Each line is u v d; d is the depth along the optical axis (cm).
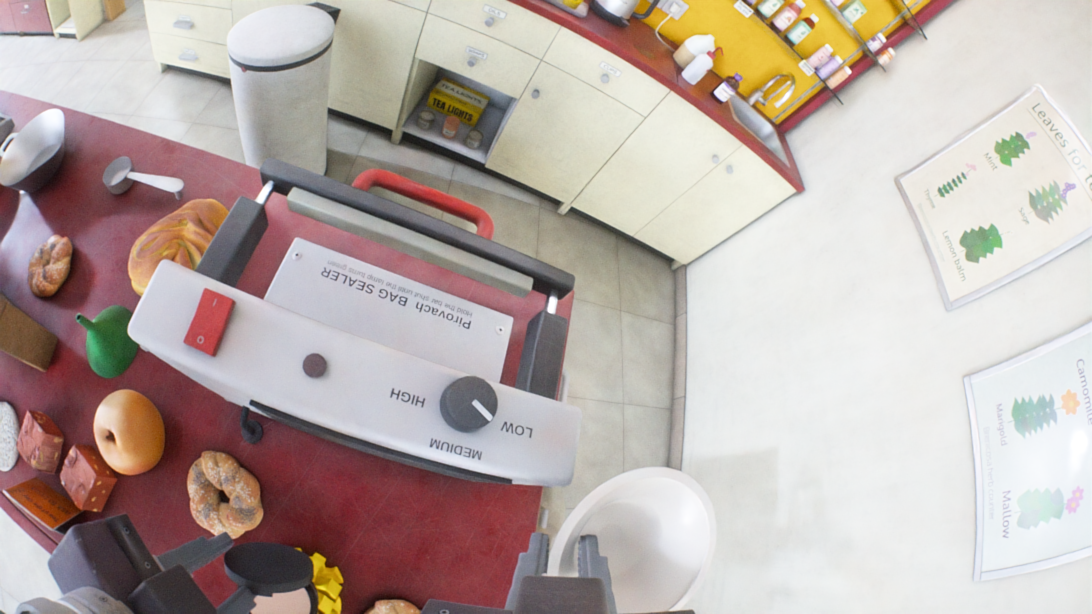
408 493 39.2
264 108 87.7
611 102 128.5
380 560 35.0
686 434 165.5
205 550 16.0
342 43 113.0
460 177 172.1
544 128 144.3
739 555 114.1
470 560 39.2
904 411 80.2
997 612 29.1
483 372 46.3
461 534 40.0
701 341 178.1
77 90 79.8
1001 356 54.6
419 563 36.7
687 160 144.9
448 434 21.3
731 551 117.9
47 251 21.3
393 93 135.0
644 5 122.8
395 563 35.6
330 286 41.2
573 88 125.8
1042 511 29.9
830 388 107.8
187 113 116.6
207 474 27.8
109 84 93.0
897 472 75.7
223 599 24.9
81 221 26.7
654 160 148.8
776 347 135.7
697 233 182.0
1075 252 33.1
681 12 121.2
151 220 33.1
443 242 31.5
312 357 18.9
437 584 36.6
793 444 114.0
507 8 100.4
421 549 37.4
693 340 183.8
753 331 149.6
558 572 20.7
